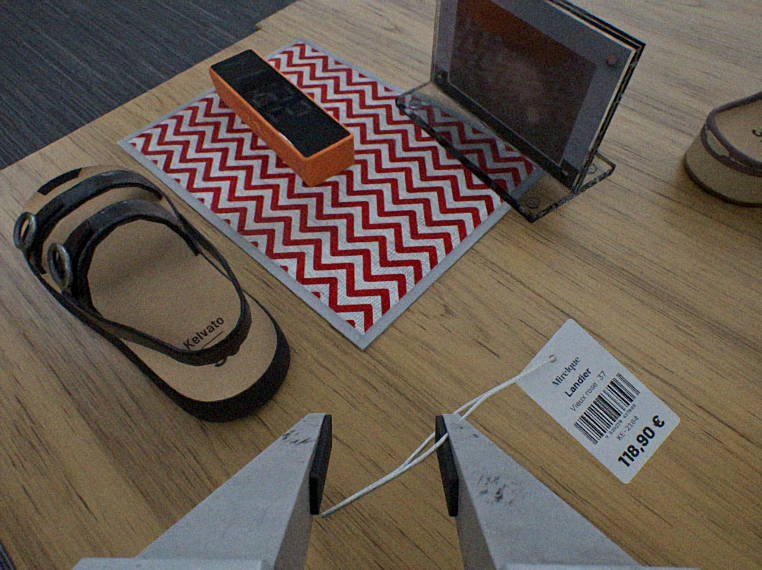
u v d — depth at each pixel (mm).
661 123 397
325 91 436
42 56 1954
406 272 325
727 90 416
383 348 298
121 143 409
